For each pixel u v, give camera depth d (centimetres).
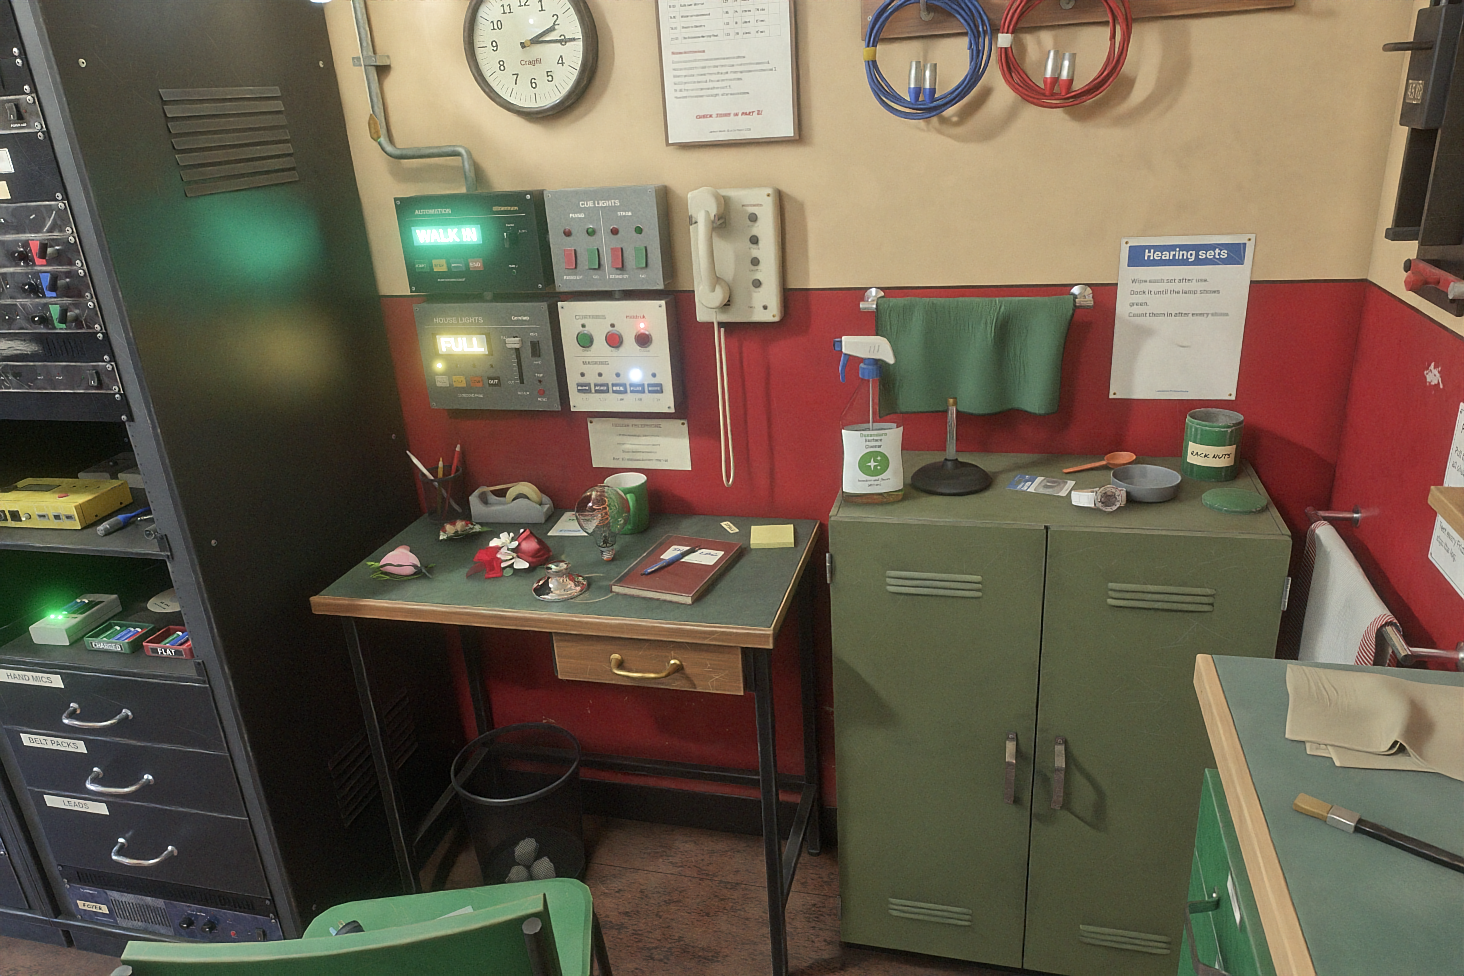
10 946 207.1
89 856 190.6
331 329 182.5
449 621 167.5
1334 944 75.6
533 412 198.2
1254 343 160.4
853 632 161.7
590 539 188.9
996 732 161.8
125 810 182.7
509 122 177.8
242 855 179.0
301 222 173.8
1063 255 162.7
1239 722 101.5
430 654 218.6
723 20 160.8
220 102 155.1
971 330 163.4
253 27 161.2
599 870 216.4
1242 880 96.7
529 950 98.0
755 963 190.8
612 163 175.8
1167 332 162.8
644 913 204.2
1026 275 165.3
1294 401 162.1
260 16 162.6
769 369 182.5
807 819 199.7
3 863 198.6
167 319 146.9
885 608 158.6
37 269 142.6
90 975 198.6
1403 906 78.5
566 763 224.5
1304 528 169.0
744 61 162.2
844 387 180.2
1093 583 148.4
